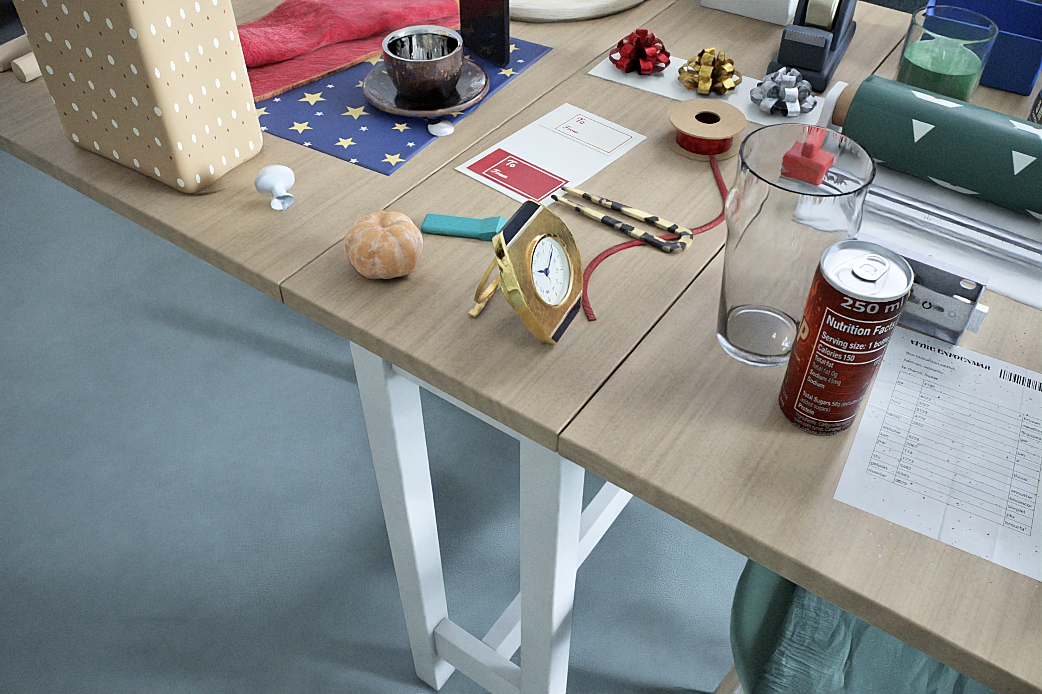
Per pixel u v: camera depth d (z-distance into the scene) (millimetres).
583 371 600
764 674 729
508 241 574
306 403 1568
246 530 1374
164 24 657
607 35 978
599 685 1195
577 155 795
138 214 744
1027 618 466
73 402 1568
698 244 702
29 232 1937
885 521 512
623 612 1274
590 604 1283
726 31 987
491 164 783
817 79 872
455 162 789
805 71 875
